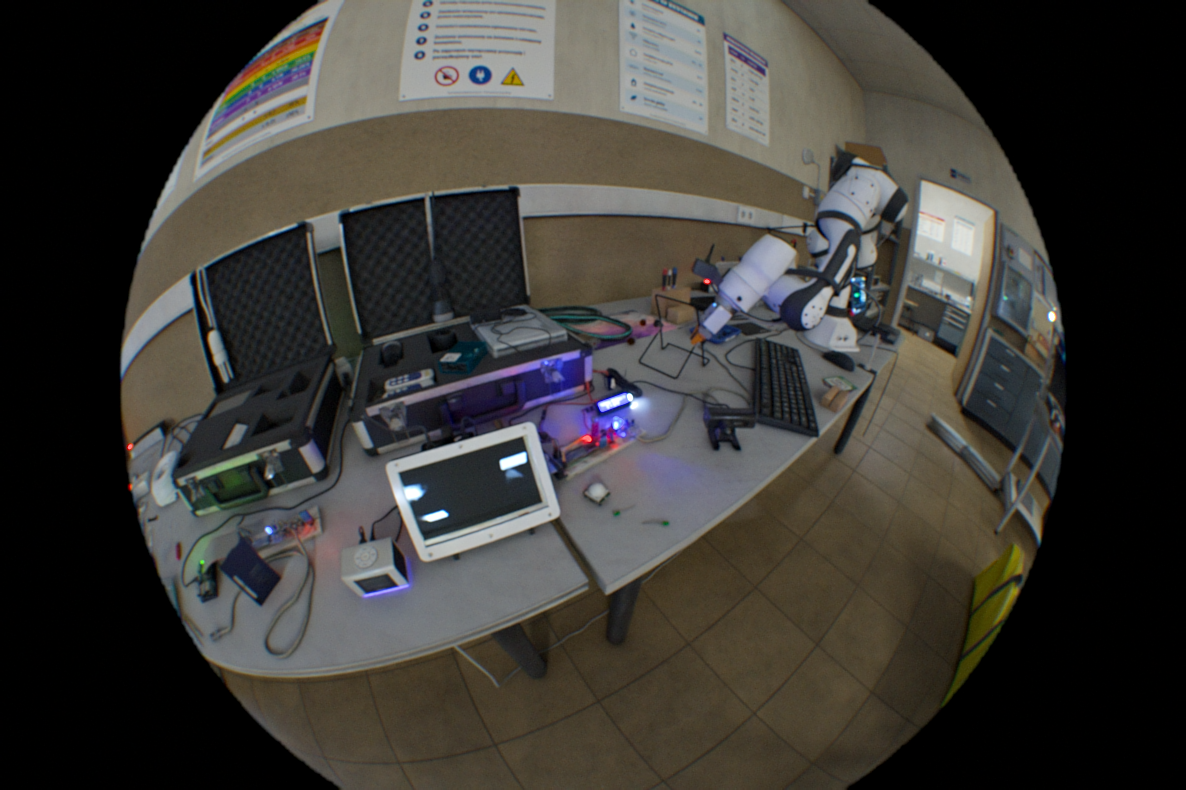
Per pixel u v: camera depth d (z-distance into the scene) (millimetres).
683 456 500
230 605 171
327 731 329
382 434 467
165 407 420
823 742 364
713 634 805
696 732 528
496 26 566
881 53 754
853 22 574
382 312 690
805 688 568
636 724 572
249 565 203
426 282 734
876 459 1423
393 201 586
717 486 442
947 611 541
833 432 1666
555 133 878
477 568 329
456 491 343
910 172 1665
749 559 1037
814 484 1329
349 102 503
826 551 1005
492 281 824
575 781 410
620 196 1057
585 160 977
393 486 311
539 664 625
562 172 962
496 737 516
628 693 660
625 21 710
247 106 256
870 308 2215
